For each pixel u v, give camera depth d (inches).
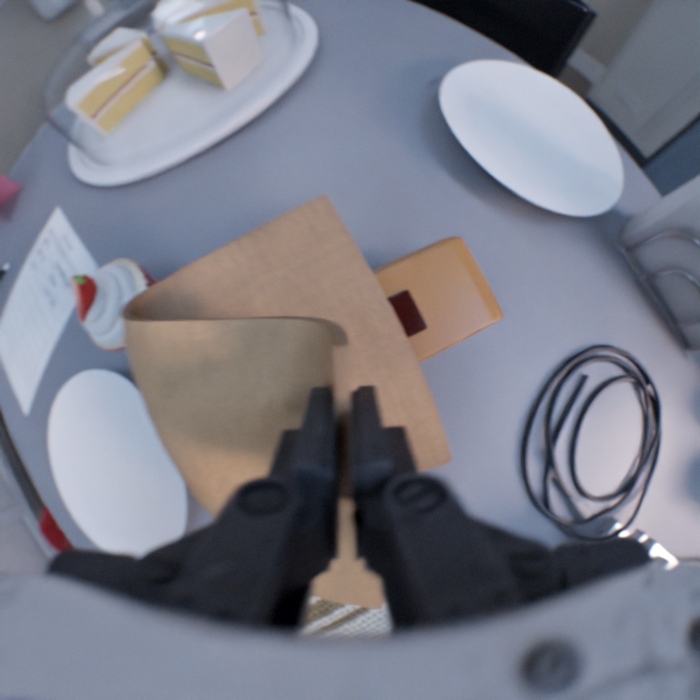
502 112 7.96
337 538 2.58
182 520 8.23
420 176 8.67
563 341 8.22
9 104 25.75
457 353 8.42
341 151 8.85
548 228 8.36
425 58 8.86
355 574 4.66
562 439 8.10
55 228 9.55
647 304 8.01
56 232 9.53
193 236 9.03
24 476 40.95
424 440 5.83
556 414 8.15
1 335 9.64
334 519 2.38
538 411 8.01
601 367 8.09
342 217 8.75
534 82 7.73
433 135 8.70
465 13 9.93
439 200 8.60
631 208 8.15
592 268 8.22
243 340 3.76
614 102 29.45
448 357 8.43
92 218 9.42
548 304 8.29
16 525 30.07
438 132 8.69
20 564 25.47
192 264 4.82
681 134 7.33
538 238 8.38
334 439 2.83
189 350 3.65
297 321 3.69
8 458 39.31
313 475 2.19
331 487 2.28
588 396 8.09
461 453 8.30
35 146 10.28
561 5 5.93
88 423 8.98
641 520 7.65
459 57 8.78
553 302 8.28
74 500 8.70
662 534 7.48
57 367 9.26
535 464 8.13
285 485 2.10
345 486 3.43
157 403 3.88
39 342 9.35
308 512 2.11
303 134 8.96
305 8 9.39
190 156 8.82
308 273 5.05
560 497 8.02
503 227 8.46
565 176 7.75
